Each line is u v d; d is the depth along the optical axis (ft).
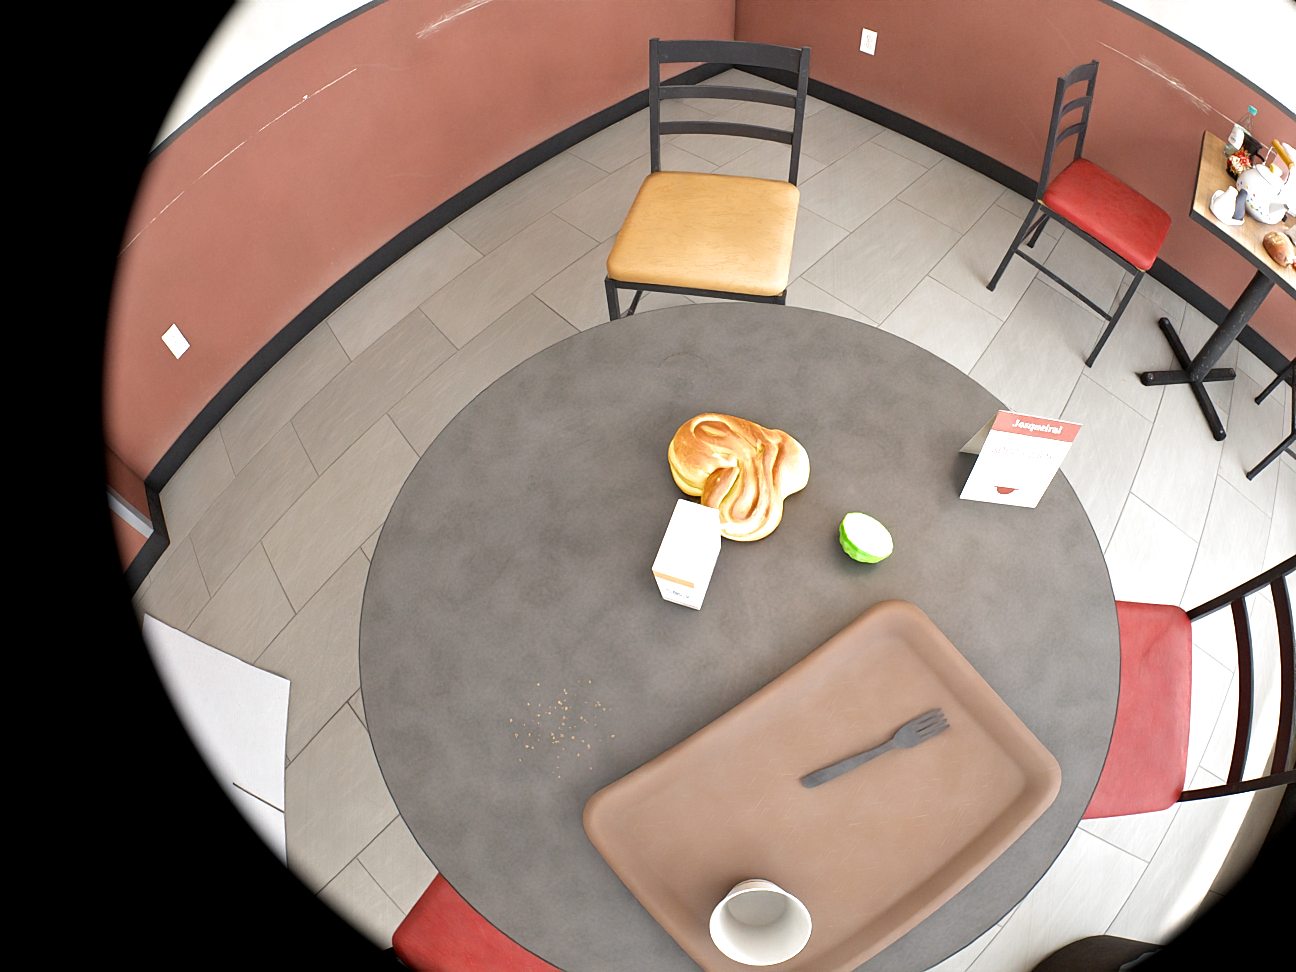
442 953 1.582
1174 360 6.116
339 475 4.692
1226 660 4.054
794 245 6.650
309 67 3.838
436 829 1.400
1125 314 6.470
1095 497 5.038
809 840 1.527
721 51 4.147
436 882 1.867
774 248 4.368
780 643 1.923
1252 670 2.238
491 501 2.139
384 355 5.516
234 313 4.531
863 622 1.909
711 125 4.636
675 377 2.512
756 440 2.189
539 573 1.999
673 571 1.729
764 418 2.423
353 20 3.922
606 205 6.946
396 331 5.706
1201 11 4.134
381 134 5.141
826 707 1.794
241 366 4.905
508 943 1.715
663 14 7.372
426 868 2.862
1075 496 2.285
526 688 1.757
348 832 2.859
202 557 3.920
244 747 2.970
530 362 2.518
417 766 1.524
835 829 1.550
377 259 6.060
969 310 6.255
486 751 1.606
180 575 3.733
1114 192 5.316
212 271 4.026
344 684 3.613
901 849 1.506
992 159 7.575
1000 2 5.830
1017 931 2.833
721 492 2.067
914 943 1.293
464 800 1.487
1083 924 2.779
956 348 5.937
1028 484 2.168
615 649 1.871
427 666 1.745
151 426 3.862
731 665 1.870
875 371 2.587
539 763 1.612
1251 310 4.744
